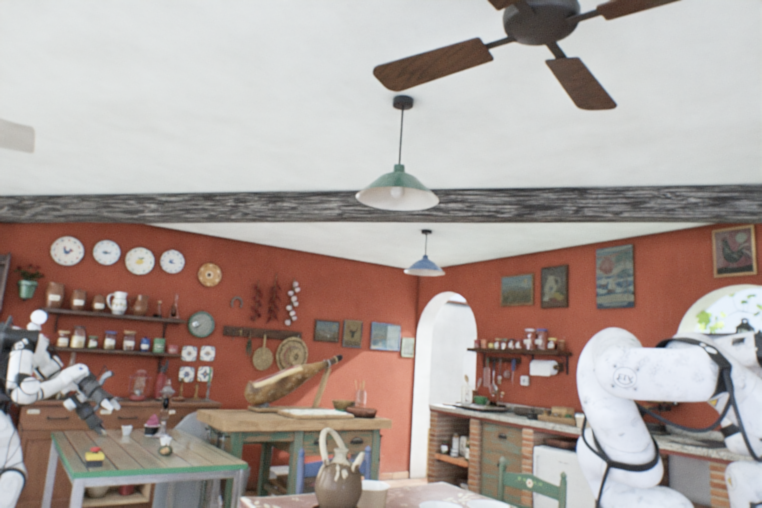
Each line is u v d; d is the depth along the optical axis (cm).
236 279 556.9
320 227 486.4
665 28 178.7
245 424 338.6
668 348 94.2
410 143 286.2
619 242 458.8
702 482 377.3
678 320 408.4
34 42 211.1
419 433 652.2
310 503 215.8
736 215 313.1
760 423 88.7
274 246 583.3
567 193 337.8
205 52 210.6
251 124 274.8
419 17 181.0
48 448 418.4
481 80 218.5
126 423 449.0
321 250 592.4
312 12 181.9
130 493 461.6
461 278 616.0
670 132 254.3
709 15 171.0
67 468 270.1
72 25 198.1
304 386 582.8
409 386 654.9
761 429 88.6
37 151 334.4
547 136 267.1
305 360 584.9
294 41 199.4
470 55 157.0
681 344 90.7
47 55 220.2
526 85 220.2
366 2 175.1
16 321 452.9
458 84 222.8
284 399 569.1
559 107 236.9
